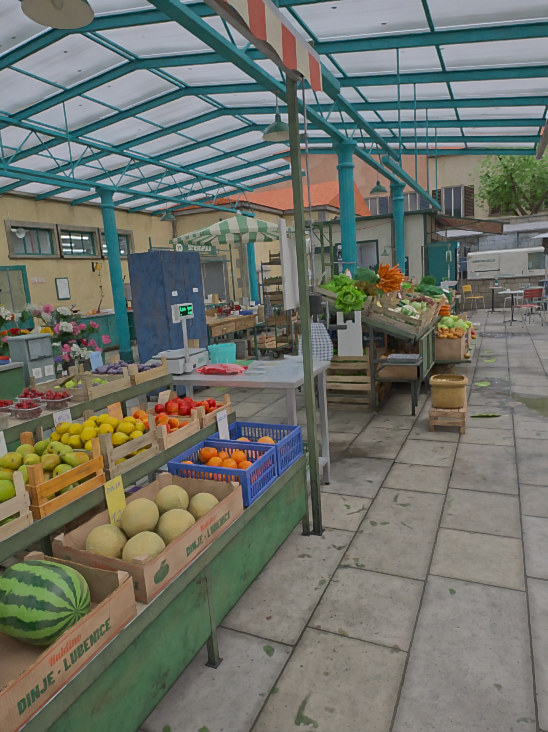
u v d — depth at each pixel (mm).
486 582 2142
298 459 2491
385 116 7818
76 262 12665
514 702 1546
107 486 1820
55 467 1705
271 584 2238
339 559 2397
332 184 19697
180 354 3083
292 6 4149
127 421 2055
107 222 8658
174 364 3009
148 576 1453
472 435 4001
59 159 9263
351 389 4939
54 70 6100
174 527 1689
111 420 2065
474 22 4470
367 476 3347
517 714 1504
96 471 1799
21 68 5936
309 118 5618
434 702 1568
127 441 2051
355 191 20281
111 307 13829
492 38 4450
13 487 1493
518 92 6203
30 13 2426
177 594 1557
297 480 2498
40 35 5251
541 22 4271
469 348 5921
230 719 1560
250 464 2208
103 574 1429
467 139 8465
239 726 1533
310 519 2812
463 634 1849
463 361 5320
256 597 2154
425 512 2797
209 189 13122
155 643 1468
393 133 8737
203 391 6349
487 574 2197
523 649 1756
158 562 1491
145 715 1429
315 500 2613
